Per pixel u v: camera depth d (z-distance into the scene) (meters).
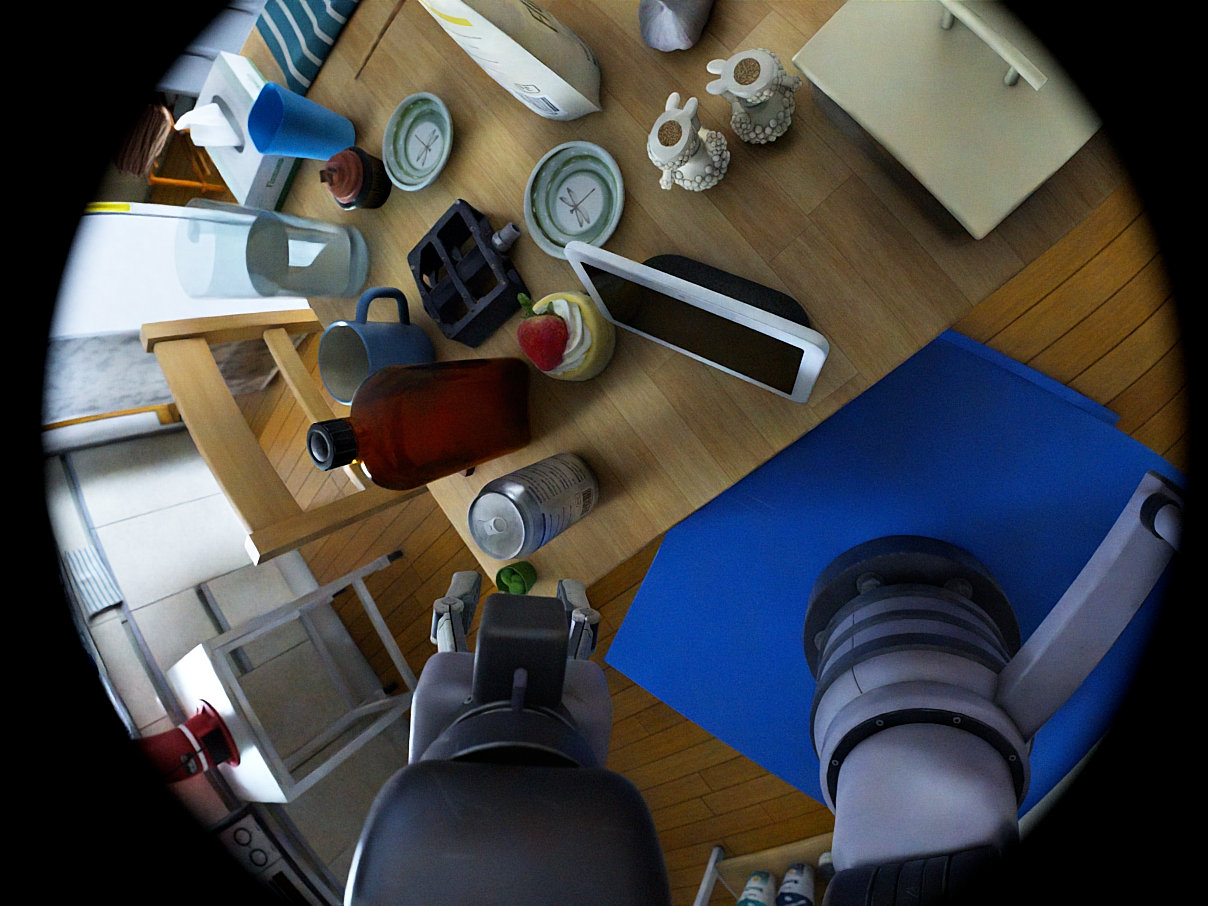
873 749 0.294
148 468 1.680
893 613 0.386
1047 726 0.445
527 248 0.463
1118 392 0.792
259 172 0.547
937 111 0.249
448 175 0.487
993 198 0.246
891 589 0.421
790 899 1.065
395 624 1.767
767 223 0.372
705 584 0.585
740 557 0.561
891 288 0.344
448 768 0.086
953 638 0.337
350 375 0.515
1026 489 0.429
